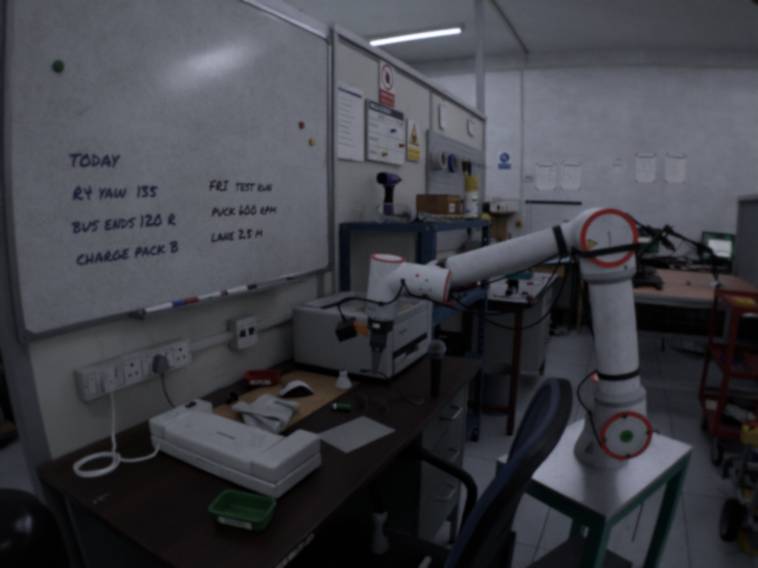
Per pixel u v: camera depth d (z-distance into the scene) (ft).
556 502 3.326
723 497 6.004
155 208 3.594
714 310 8.118
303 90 5.095
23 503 2.188
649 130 14.819
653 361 12.466
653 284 9.946
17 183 2.562
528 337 10.278
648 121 14.774
